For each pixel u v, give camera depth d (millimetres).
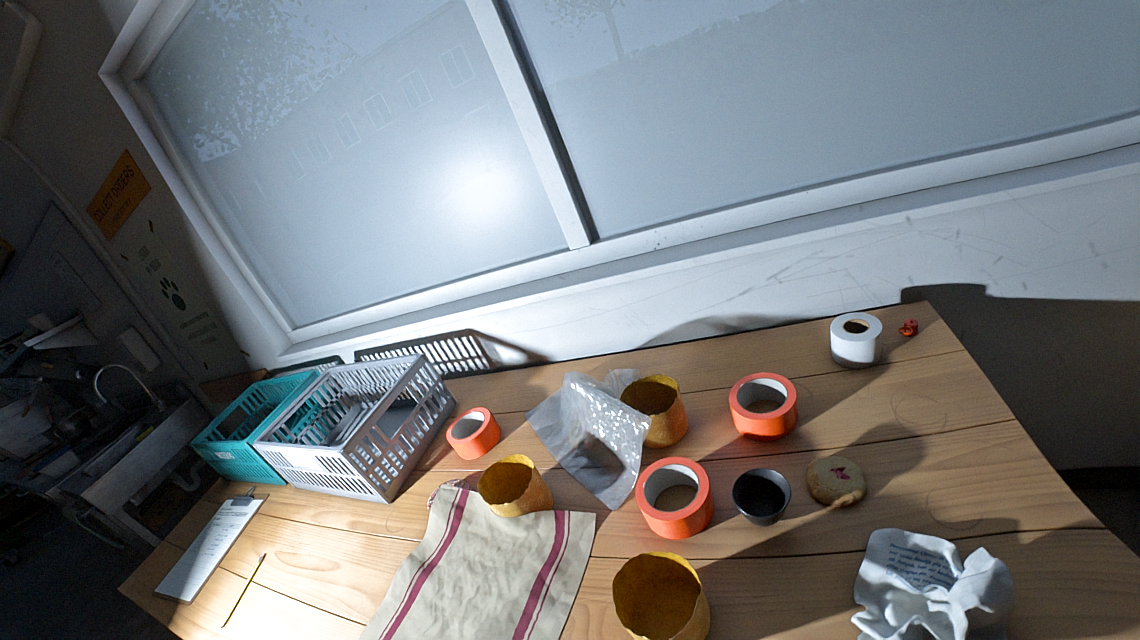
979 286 672
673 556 443
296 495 934
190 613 684
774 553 462
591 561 548
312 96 6395
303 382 1104
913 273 700
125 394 2231
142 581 826
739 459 598
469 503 697
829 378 654
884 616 348
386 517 766
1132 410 707
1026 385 748
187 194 1100
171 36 850
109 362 2010
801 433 591
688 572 447
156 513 2037
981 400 491
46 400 2556
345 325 1248
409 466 855
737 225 793
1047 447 818
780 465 561
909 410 538
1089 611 280
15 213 1401
